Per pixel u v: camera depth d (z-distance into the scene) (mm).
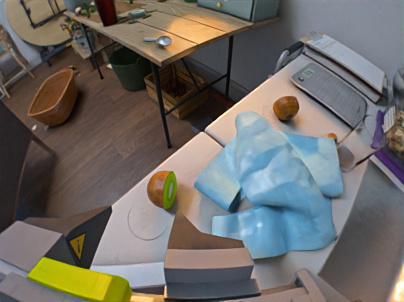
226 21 599
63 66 1807
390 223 229
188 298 54
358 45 536
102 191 992
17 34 1319
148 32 539
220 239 83
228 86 1227
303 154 290
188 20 598
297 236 227
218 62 1273
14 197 617
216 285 61
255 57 1011
